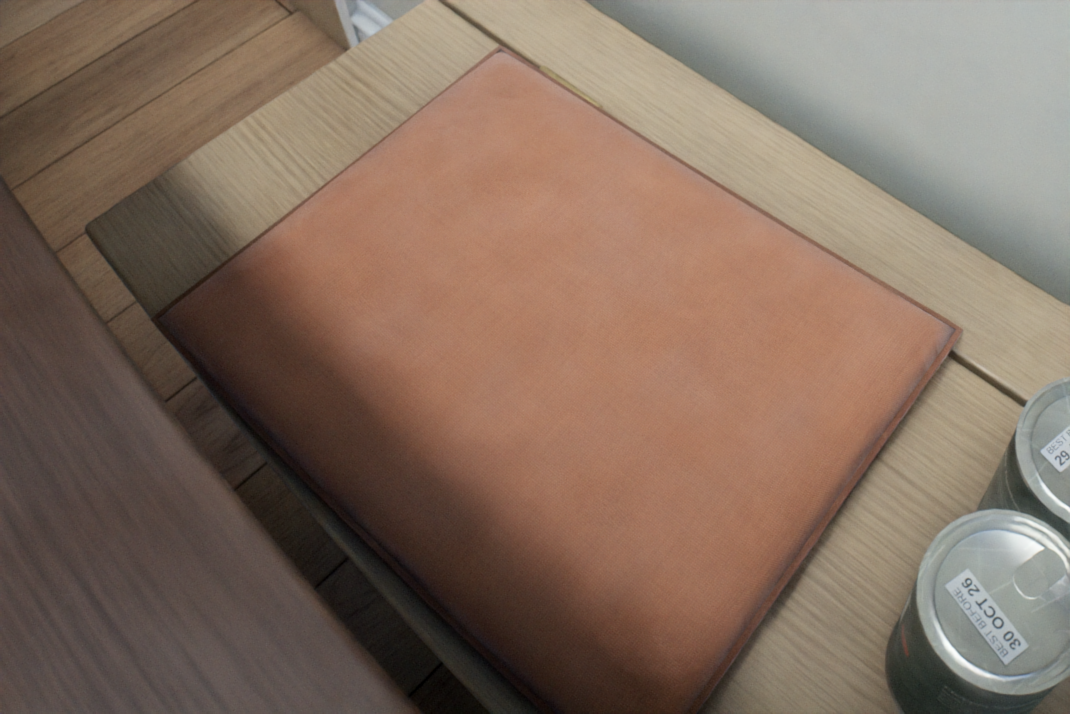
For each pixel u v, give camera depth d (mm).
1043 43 561
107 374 257
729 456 515
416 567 476
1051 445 447
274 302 571
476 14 800
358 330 562
